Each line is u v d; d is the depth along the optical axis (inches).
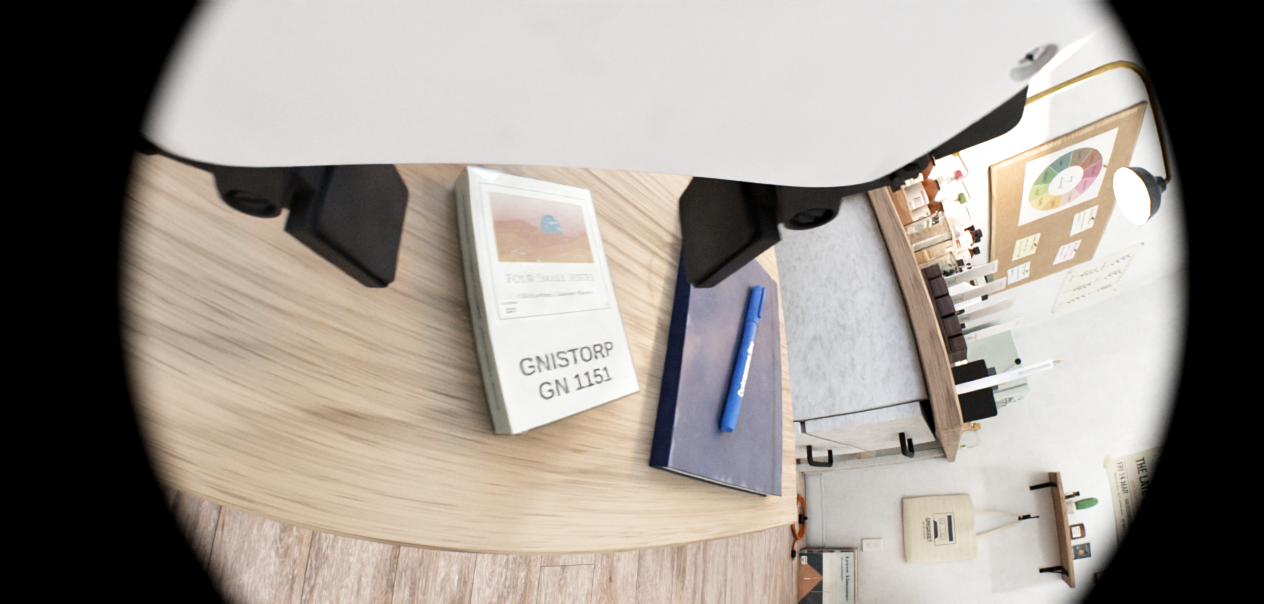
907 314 16.14
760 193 2.83
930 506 55.32
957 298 16.01
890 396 15.10
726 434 8.40
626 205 9.26
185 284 2.32
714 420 8.21
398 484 3.65
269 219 3.28
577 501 5.49
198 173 2.57
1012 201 29.55
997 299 47.79
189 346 2.24
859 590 56.61
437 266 5.07
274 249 3.28
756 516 9.17
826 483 74.28
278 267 3.28
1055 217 29.88
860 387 16.37
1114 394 37.79
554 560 30.12
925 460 59.61
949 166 28.29
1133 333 37.97
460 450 4.44
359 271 2.69
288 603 13.18
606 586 32.80
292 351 3.19
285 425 2.88
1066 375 46.57
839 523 67.48
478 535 4.13
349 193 2.32
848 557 59.67
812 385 18.28
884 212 18.55
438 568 22.41
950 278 16.47
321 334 3.53
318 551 16.51
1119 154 20.34
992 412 16.98
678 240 10.64
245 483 2.30
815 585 59.66
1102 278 38.51
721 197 3.34
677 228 10.82
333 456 3.19
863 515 64.85
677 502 7.16
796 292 21.61
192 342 2.27
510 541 4.41
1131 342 37.87
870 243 19.27
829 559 61.39
